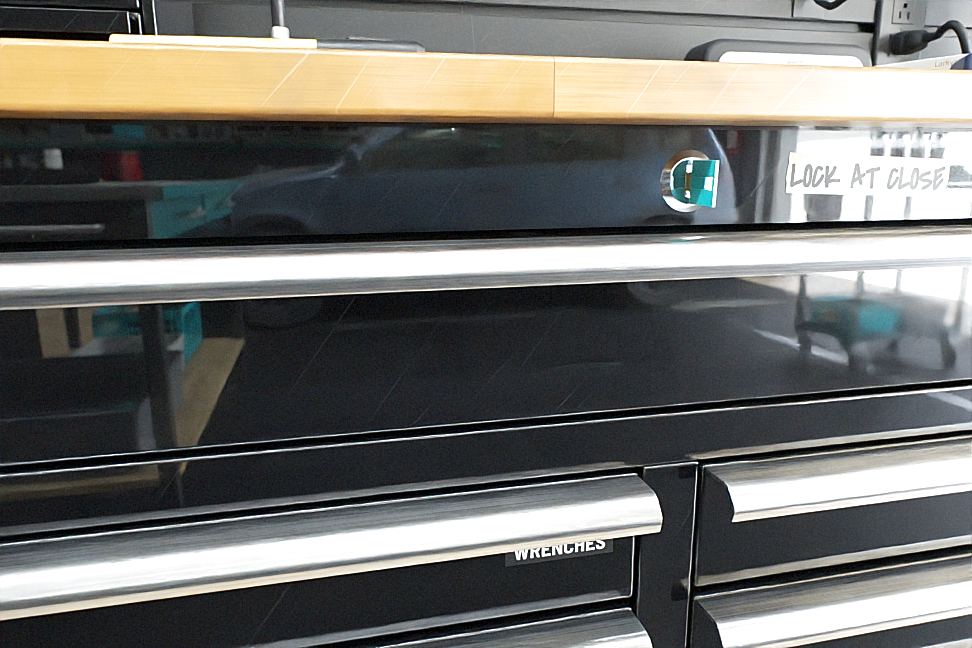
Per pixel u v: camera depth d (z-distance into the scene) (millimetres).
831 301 405
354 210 331
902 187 399
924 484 410
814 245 362
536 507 363
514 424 380
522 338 365
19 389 314
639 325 379
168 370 327
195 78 270
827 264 362
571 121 332
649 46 808
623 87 310
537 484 387
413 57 287
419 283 314
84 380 319
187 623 356
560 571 401
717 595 432
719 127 366
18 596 303
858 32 867
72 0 445
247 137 314
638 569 416
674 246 345
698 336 389
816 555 444
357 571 338
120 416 327
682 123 350
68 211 303
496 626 402
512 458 379
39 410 318
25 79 257
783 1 834
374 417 356
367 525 344
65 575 310
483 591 392
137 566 316
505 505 364
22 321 308
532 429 378
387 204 334
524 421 384
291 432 347
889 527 453
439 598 387
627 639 394
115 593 311
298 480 353
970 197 412
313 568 331
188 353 328
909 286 416
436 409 362
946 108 351
